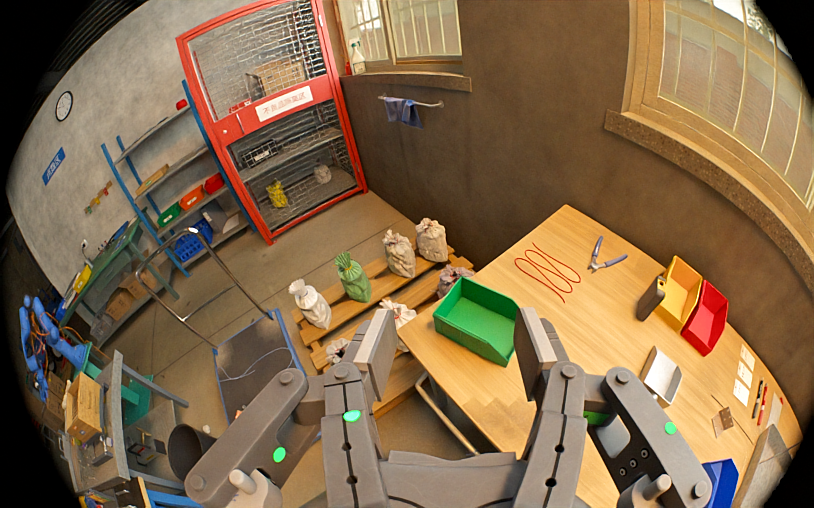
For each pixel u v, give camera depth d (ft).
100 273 3.327
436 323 1.662
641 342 1.404
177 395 3.604
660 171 1.499
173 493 1.672
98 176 3.225
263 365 3.630
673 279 1.658
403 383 3.439
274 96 4.609
